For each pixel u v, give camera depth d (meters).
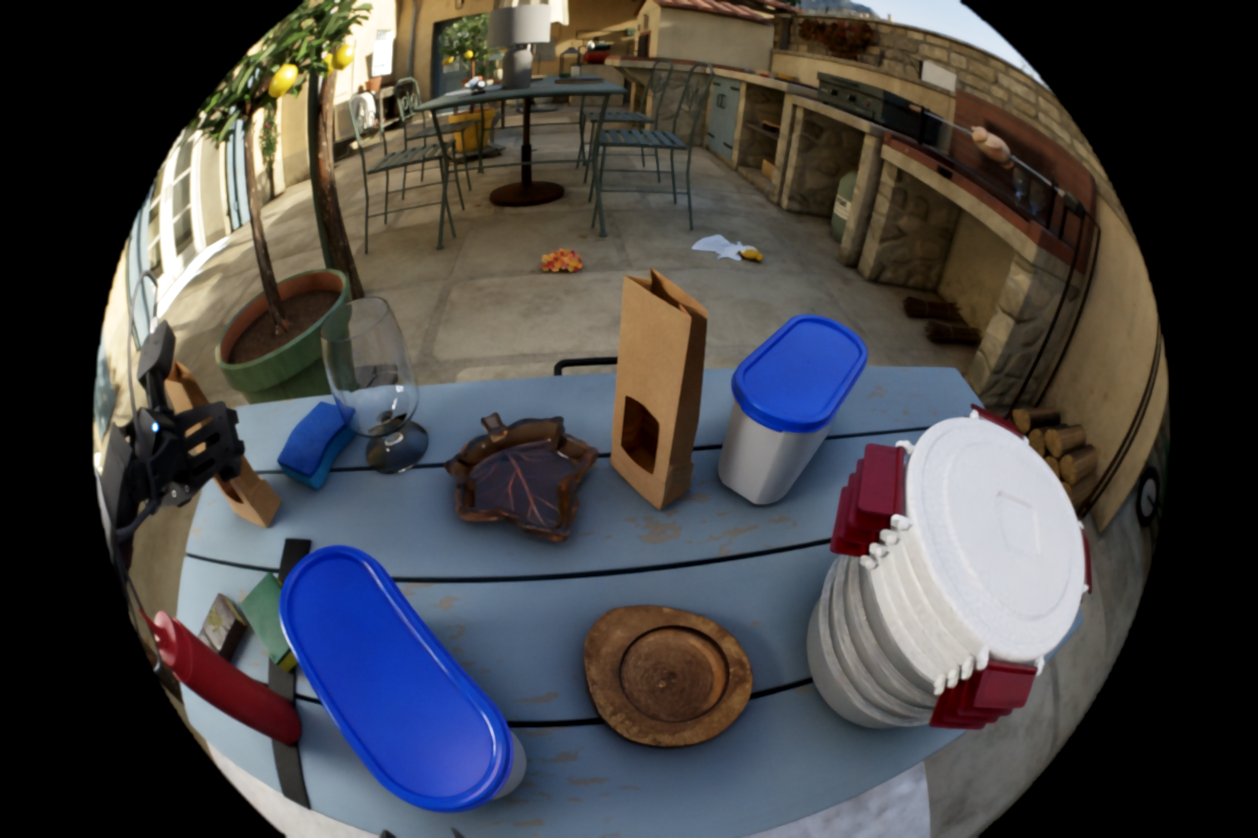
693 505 0.447
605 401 0.539
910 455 0.252
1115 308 0.816
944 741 0.259
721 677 0.315
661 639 0.337
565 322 1.569
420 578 0.372
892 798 0.343
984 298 1.735
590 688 0.301
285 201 3.103
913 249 1.917
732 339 1.562
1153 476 0.830
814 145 2.304
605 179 2.796
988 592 0.177
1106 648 0.581
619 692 0.300
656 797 0.255
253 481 0.357
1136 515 1.006
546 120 4.797
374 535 0.393
